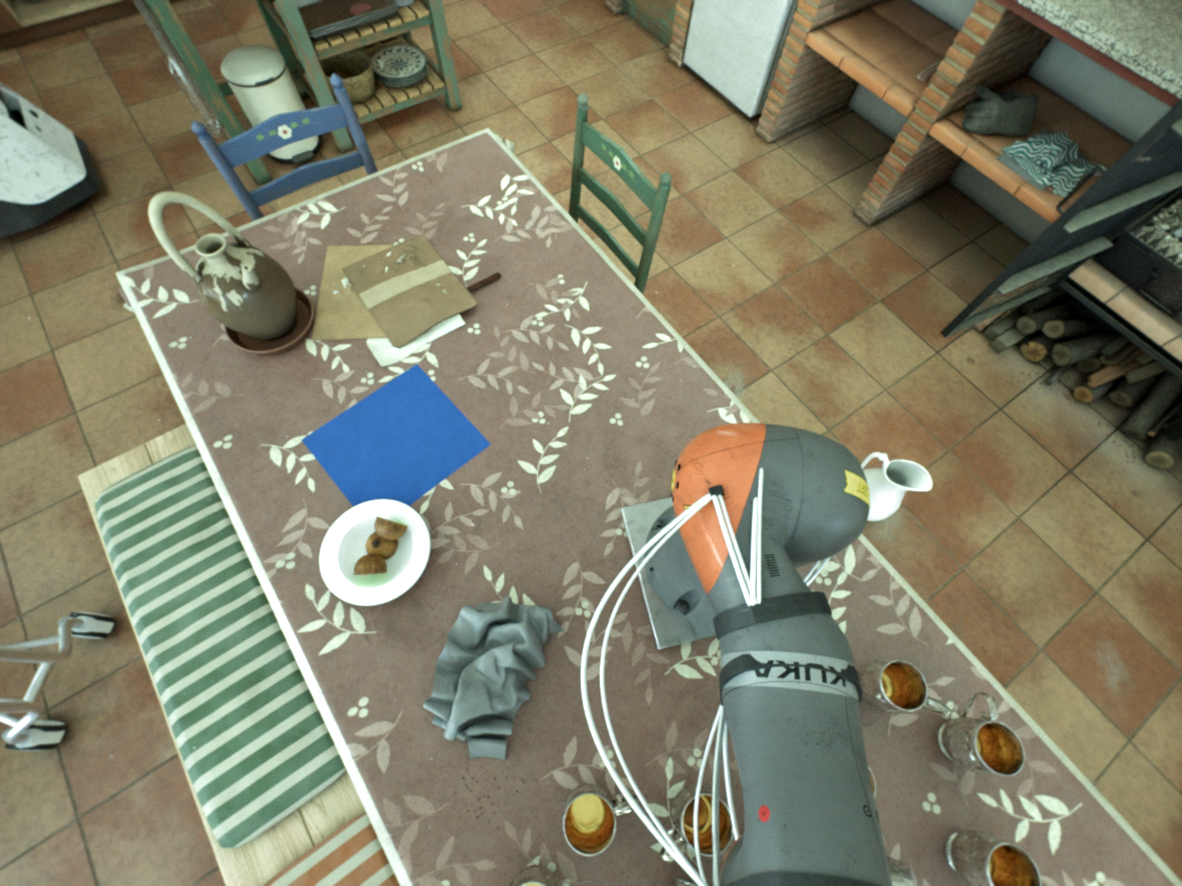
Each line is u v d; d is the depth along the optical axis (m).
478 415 1.110
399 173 1.381
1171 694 1.662
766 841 0.422
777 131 2.616
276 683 1.117
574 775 0.852
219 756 1.058
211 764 1.053
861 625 0.968
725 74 2.642
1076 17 1.533
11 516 1.729
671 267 2.291
